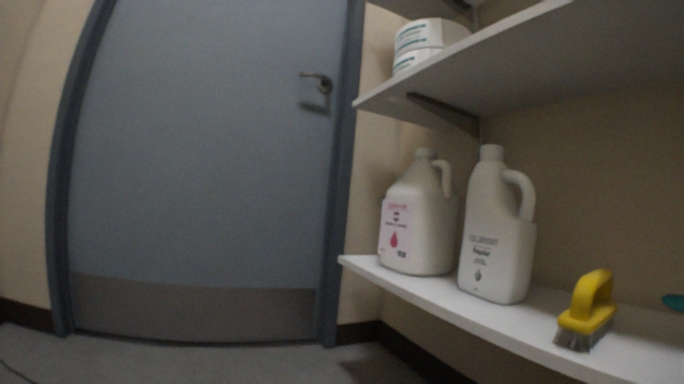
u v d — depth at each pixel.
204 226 0.863
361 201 1.023
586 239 0.424
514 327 0.294
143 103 0.767
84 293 0.670
